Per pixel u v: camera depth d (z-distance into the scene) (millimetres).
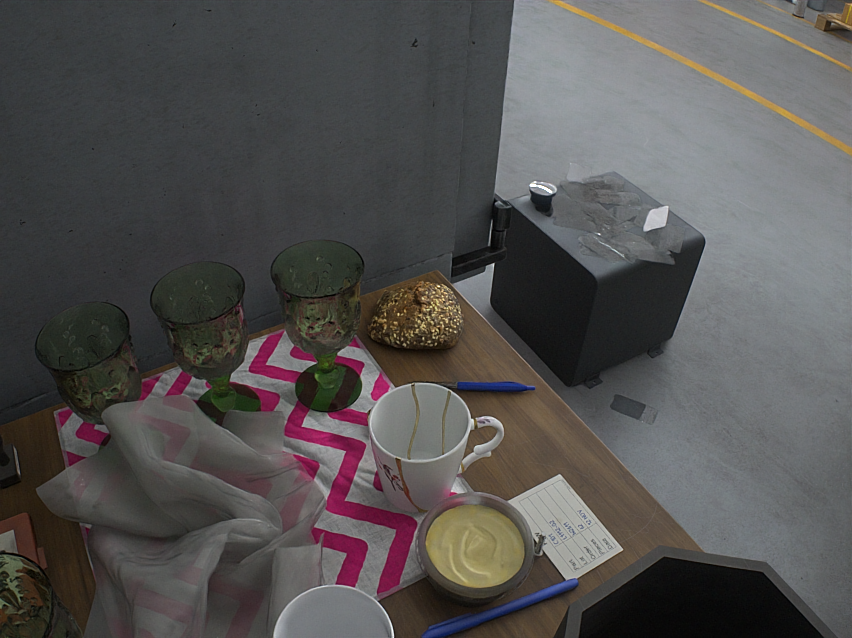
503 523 566
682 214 2556
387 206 849
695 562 371
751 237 2465
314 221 803
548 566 579
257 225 762
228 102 651
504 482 647
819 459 1672
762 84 3776
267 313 850
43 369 712
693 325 2066
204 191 698
